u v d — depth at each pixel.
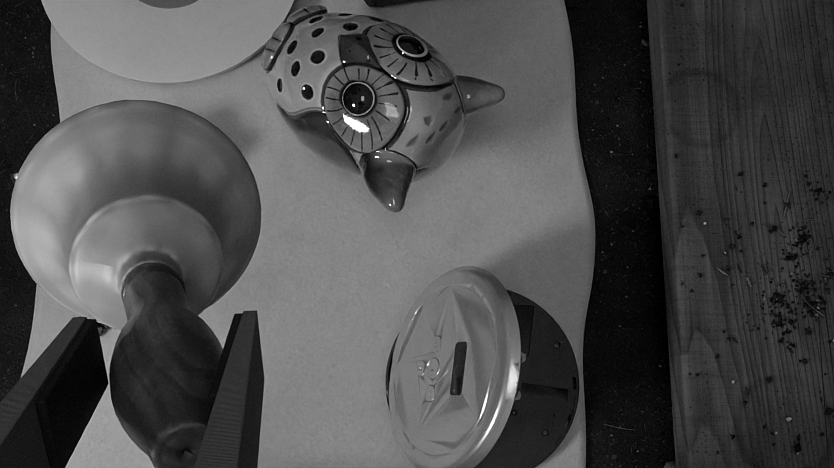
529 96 0.656
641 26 0.676
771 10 0.612
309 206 0.625
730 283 0.565
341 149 0.558
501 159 0.643
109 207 0.253
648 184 0.649
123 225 0.252
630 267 0.636
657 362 0.621
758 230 0.575
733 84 0.597
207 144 0.298
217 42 0.628
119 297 0.254
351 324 0.609
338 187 0.630
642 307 0.630
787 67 0.603
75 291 0.258
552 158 0.646
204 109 0.635
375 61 0.540
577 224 0.635
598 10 0.681
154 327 0.192
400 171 0.548
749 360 0.555
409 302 0.615
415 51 0.545
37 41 0.640
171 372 0.177
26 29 0.641
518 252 0.628
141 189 0.260
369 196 0.630
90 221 0.252
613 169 0.650
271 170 0.629
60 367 0.170
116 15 0.628
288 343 0.603
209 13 0.632
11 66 0.633
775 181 0.584
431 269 0.622
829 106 0.599
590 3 0.682
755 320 0.561
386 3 0.654
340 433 0.592
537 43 0.667
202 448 0.143
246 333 0.180
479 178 0.639
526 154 0.645
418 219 0.629
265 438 0.588
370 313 0.612
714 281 0.565
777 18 0.611
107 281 0.253
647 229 0.642
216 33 0.629
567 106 0.657
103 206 0.254
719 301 0.562
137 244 0.251
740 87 0.597
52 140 0.285
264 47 0.649
